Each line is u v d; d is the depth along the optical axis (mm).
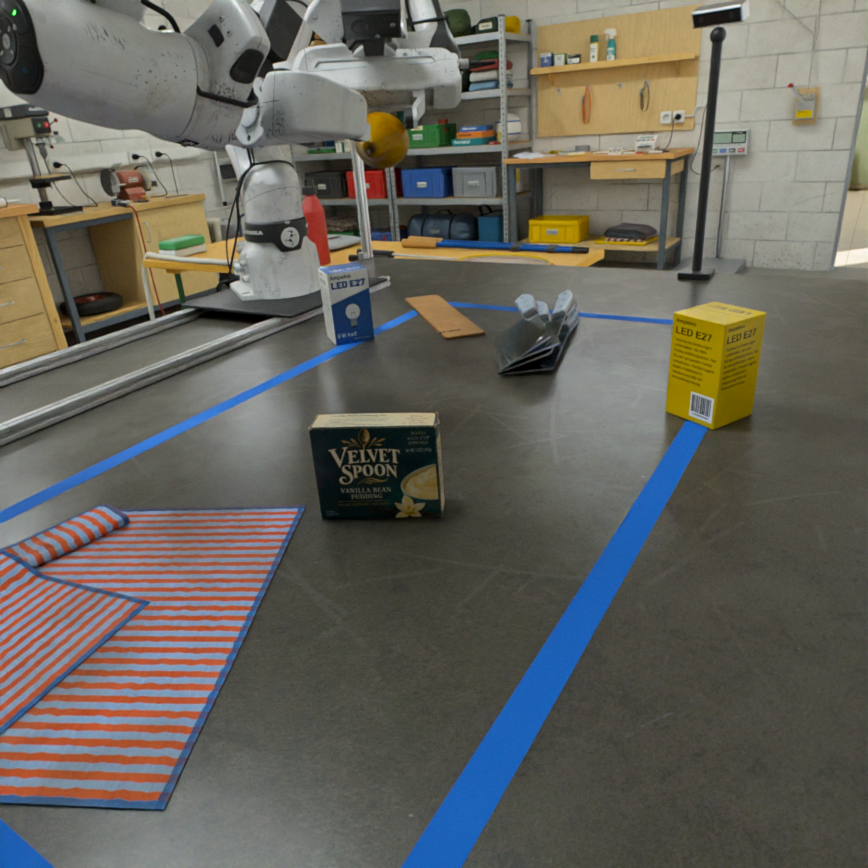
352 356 1015
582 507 587
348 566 533
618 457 665
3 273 3634
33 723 406
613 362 912
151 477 698
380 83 772
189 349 1111
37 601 515
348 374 943
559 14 4935
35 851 332
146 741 389
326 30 805
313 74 578
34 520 634
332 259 2202
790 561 498
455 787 349
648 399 790
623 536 543
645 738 368
